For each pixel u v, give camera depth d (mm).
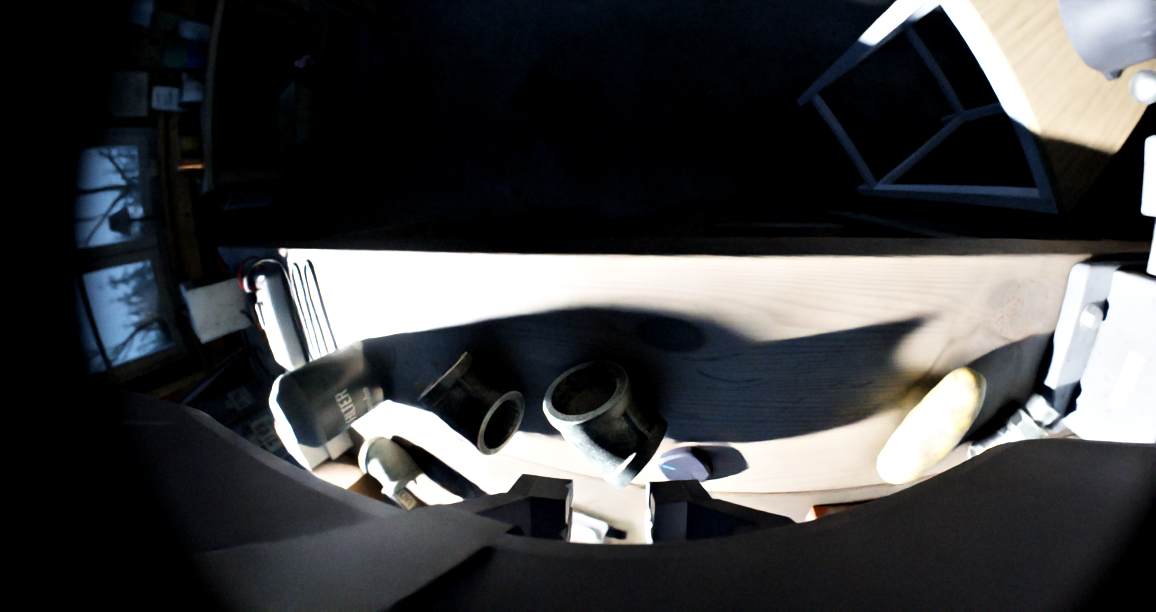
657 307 184
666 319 184
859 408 172
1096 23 120
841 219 801
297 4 859
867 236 649
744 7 856
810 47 843
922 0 259
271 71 908
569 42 983
